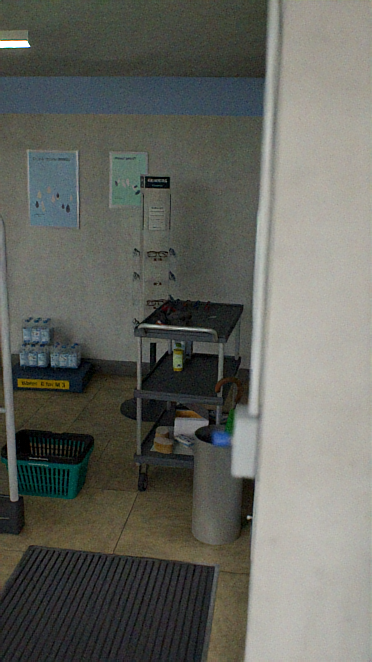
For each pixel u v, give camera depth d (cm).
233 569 269.0
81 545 283.3
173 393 314.3
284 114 73.3
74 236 495.4
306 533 86.3
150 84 459.6
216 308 365.1
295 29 70.8
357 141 73.0
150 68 421.5
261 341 100.4
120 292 501.8
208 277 489.7
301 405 81.8
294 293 78.3
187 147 467.5
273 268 77.9
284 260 77.5
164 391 320.5
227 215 476.1
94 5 258.3
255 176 466.4
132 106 465.2
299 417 82.2
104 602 245.2
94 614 238.2
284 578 88.4
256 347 100.5
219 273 487.9
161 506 318.5
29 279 508.9
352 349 79.1
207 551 281.5
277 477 84.7
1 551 276.6
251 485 342.3
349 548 86.0
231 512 284.0
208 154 466.8
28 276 508.4
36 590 250.9
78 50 360.7
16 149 484.2
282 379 81.3
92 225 491.3
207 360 374.5
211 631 231.6
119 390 483.4
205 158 467.8
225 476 277.8
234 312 356.1
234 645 224.8
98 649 220.4
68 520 303.2
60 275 504.7
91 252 496.8
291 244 76.9
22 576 259.3
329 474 83.7
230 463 276.9
